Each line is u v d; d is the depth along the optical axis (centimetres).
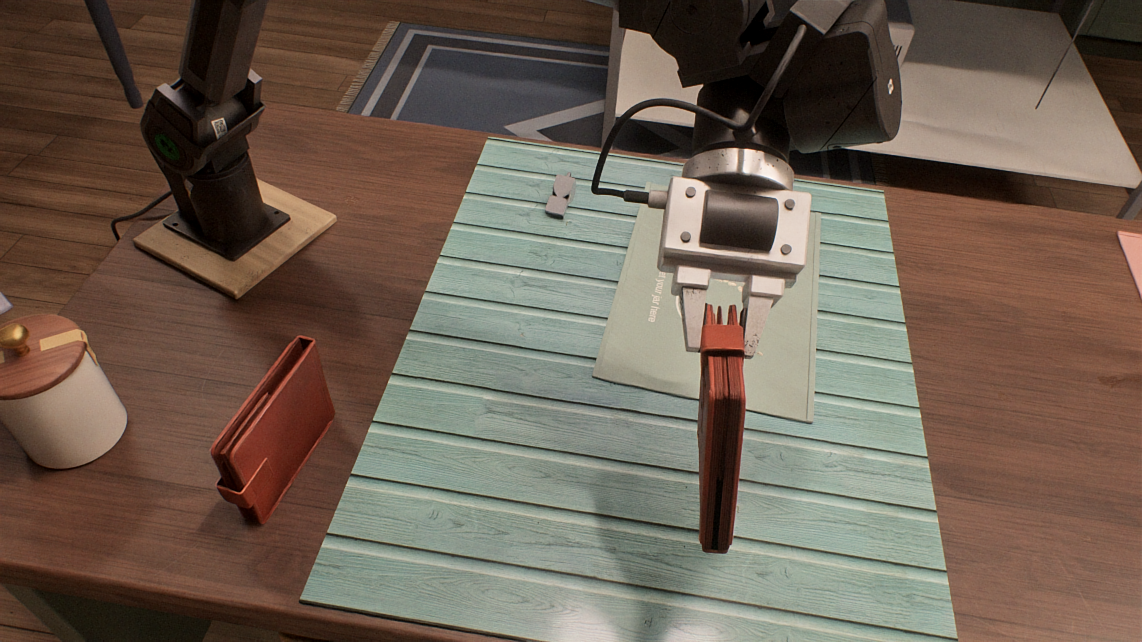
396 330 76.2
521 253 84.1
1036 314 82.7
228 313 76.4
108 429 64.5
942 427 72.2
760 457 68.6
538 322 77.6
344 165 92.8
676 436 69.6
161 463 65.1
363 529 62.0
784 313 79.9
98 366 63.2
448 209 88.6
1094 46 314.4
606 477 66.4
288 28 295.4
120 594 59.5
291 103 262.9
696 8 43.2
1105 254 89.9
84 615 78.2
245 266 79.4
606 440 68.9
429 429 68.6
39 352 59.2
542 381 72.8
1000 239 90.6
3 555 59.2
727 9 42.5
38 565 58.8
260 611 57.8
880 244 88.4
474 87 275.2
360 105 263.9
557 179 88.8
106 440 64.7
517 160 95.0
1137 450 71.7
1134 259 89.1
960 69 257.3
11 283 202.3
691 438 69.5
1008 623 60.1
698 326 46.4
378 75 276.8
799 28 42.0
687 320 46.4
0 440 65.7
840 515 65.2
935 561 62.9
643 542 62.6
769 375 74.4
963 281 85.5
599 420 70.2
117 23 290.8
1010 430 72.4
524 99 272.0
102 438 64.2
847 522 64.8
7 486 62.9
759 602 59.9
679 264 47.2
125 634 85.6
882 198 94.1
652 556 61.9
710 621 58.7
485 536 62.2
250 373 71.8
